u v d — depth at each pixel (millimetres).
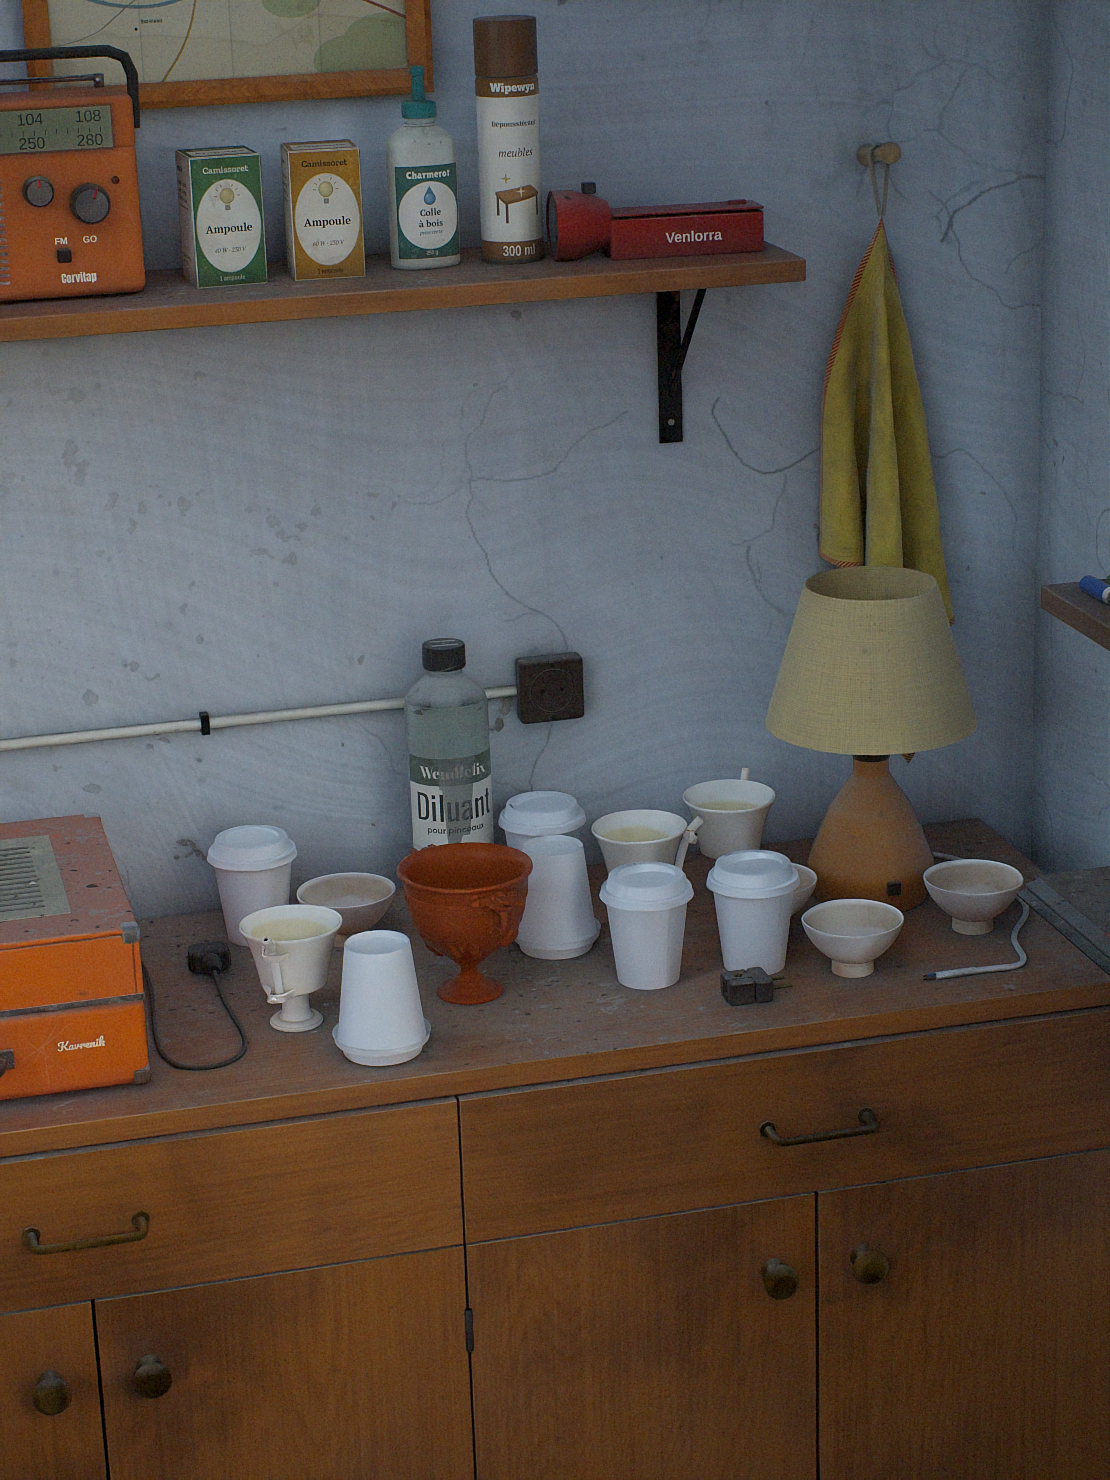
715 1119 2598
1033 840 3109
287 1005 2620
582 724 2948
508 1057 2553
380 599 2857
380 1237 2550
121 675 2817
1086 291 2834
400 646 2877
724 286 2641
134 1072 2504
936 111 2856
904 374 2890
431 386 2808
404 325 2785
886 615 2732
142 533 2781
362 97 2714
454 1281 2580
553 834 2836
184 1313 2523
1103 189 2775
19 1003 2461
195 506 2786
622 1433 2668
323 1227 2533
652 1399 2665
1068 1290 2743
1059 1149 2696
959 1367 2738
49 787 2831
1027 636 3043
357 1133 2515
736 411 2892
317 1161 2514
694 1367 2666
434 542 2854
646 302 2838
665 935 2660
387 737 2901
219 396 2761
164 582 2800
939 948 2753
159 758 2850
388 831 2930
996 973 2693
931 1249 2693
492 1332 2604
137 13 2630
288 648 2849
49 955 2455
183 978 2742
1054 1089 2676
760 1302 2664
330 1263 2550
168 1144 2475
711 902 2881
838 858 2830
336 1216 2533
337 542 2830
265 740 2870
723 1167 2614
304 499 2810
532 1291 2602
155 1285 2509
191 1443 2561
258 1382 2560
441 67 2724
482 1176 2557
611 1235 2605
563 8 2737
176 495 2778
